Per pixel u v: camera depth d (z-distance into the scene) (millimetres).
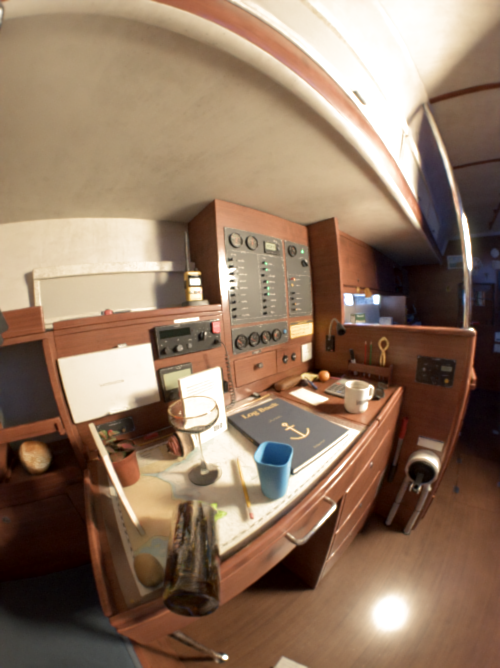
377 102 345
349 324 923
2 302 423
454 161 688
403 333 739
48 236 507
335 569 618
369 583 502
